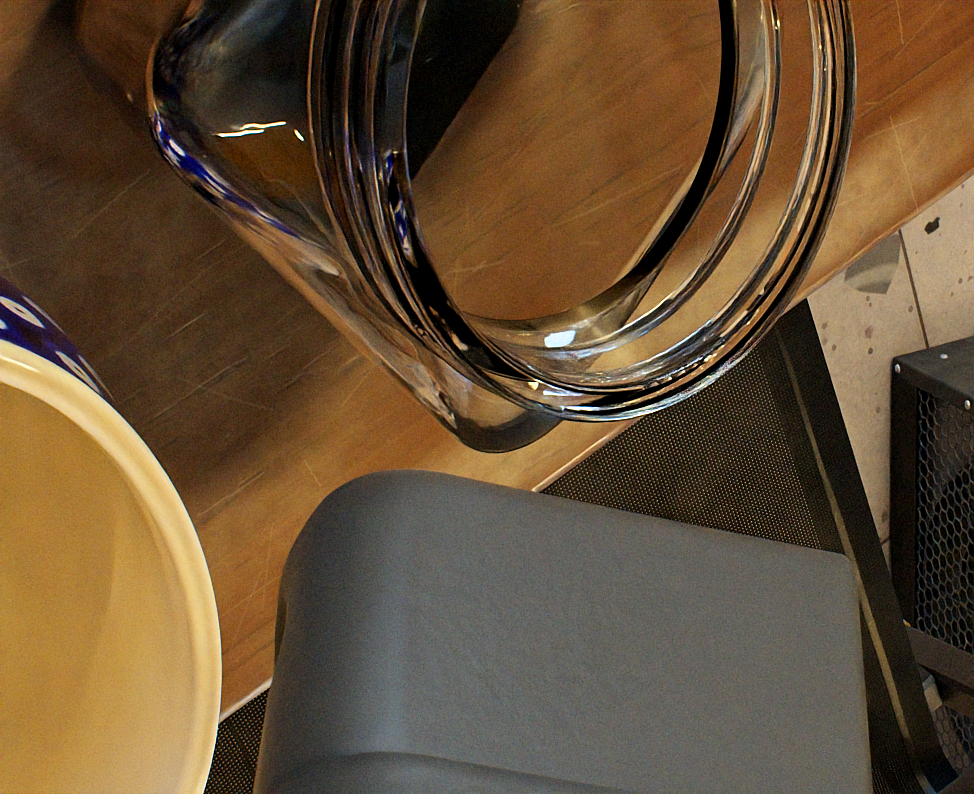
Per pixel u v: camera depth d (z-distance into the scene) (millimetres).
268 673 344
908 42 396
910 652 862
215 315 324
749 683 60
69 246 306
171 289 318
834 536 815
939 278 1388
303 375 336
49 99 299
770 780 57
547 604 59
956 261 1394
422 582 58
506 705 56
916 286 1377
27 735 274
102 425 219
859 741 59
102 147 306
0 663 289
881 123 396
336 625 56
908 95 398
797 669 61
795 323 769
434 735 54
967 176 413
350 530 59
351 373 341
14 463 298
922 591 1385
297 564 60
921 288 1381
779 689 60
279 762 54
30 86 297
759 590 63
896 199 403
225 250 322
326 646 56
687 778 56
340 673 55
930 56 400
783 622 62
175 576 232
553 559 60
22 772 267
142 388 319
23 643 289
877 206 400
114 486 266
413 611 57
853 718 60
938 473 1359
